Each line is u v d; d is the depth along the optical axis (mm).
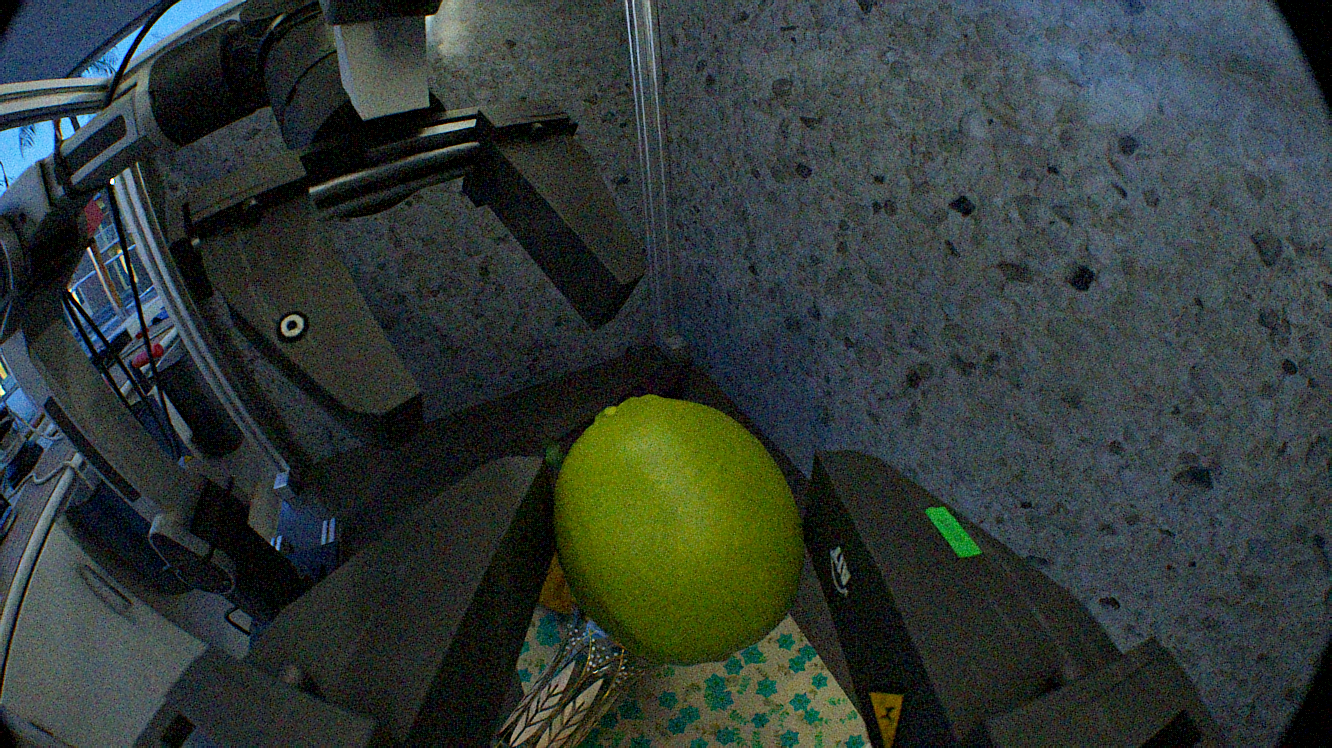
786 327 395
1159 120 69
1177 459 99
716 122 370
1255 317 51
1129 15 55
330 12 65
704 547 77
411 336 488
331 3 63
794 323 382
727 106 345
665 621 75
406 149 114
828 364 356
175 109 93
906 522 67
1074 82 99
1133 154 89
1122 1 53
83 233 106
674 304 605
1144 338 111
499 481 89
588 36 379
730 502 81
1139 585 117
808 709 254
